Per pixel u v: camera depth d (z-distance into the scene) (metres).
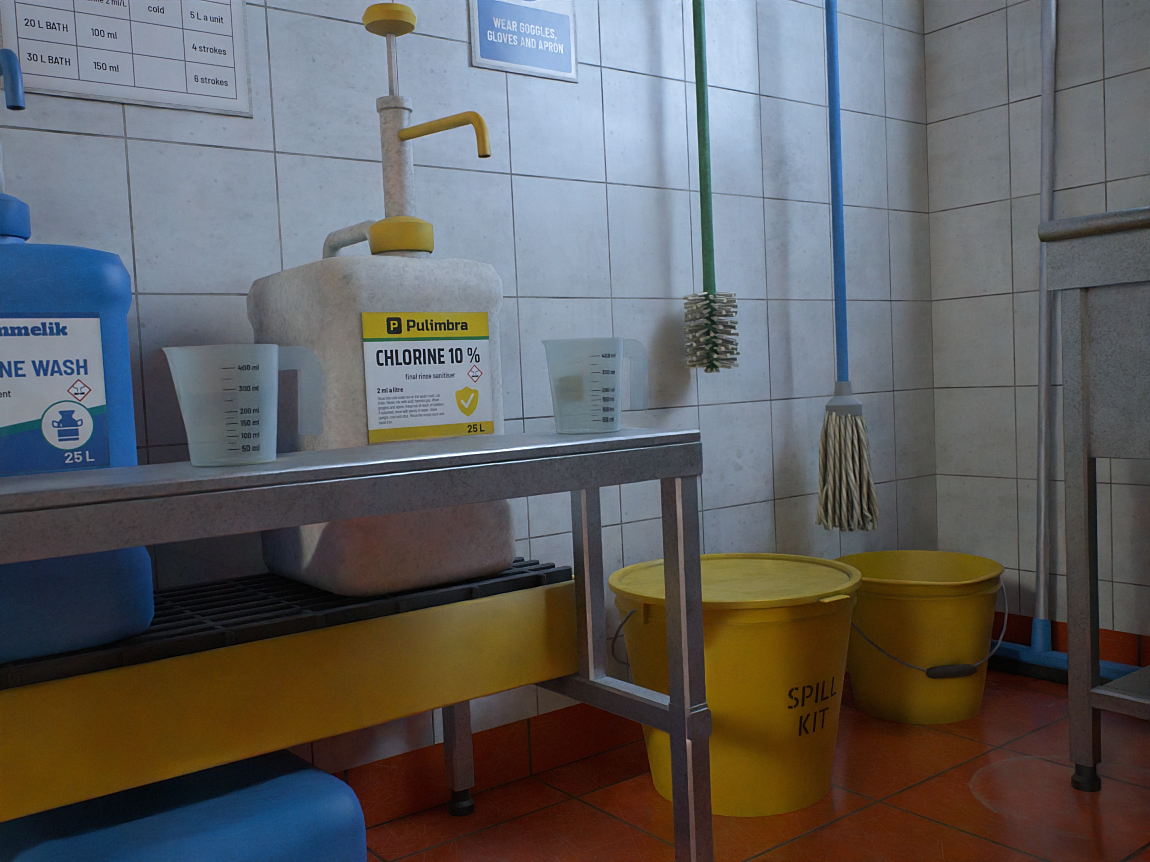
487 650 1.257
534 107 1.733
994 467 2.307
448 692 1.226
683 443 1.154
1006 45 2.214
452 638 1.228
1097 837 1.436
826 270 2.182
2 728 0.947
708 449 1.987
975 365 2.325
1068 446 1.571
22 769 0.957
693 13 1.862
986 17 2.245
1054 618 2.221
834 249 2.045
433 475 0.963
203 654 1.056
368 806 1.575
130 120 1.354
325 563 1.222
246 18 1.438
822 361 2.180
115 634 1.035
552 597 1.314
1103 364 1.536
